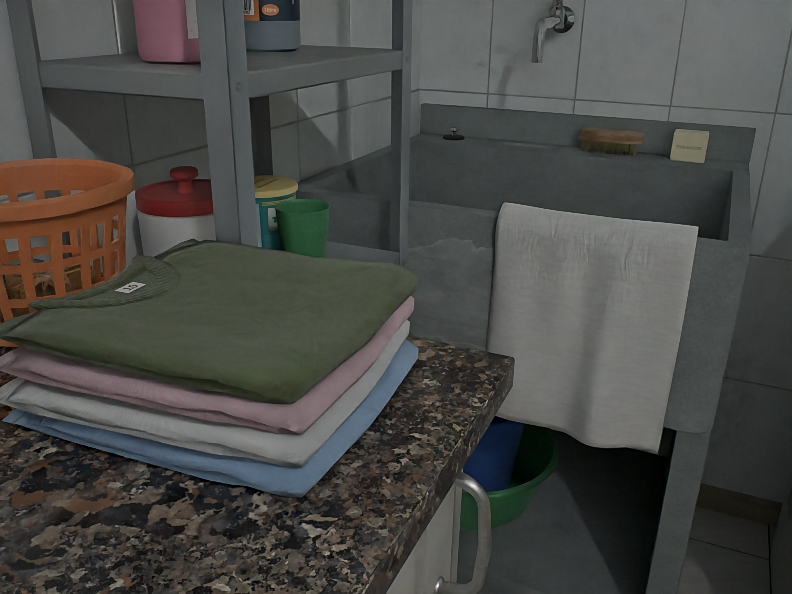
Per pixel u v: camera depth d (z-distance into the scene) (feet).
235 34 2.120
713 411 3.538
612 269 3.383
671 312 3.359
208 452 1.382
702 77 4.867
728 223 3.680
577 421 3.728
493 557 4.822
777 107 4.746
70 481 1.441
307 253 3.157
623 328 3.458
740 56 4.731
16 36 2.414
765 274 5.132
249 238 2.363
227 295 1.746
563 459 5.863
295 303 1.698
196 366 1.349
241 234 2.318
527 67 5.322
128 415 1.445
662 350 3.439
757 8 4.599
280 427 1.354
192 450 1.448
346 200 3.916
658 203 4.905
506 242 3.567
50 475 1.458
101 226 2.949
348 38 4.557
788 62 4.630
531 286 3.605
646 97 5.057
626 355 3.505
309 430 1.390
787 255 5.029
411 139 5.517
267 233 3.406
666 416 3.581
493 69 5.431
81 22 2.689
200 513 1.358
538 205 5.259
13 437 1.581
